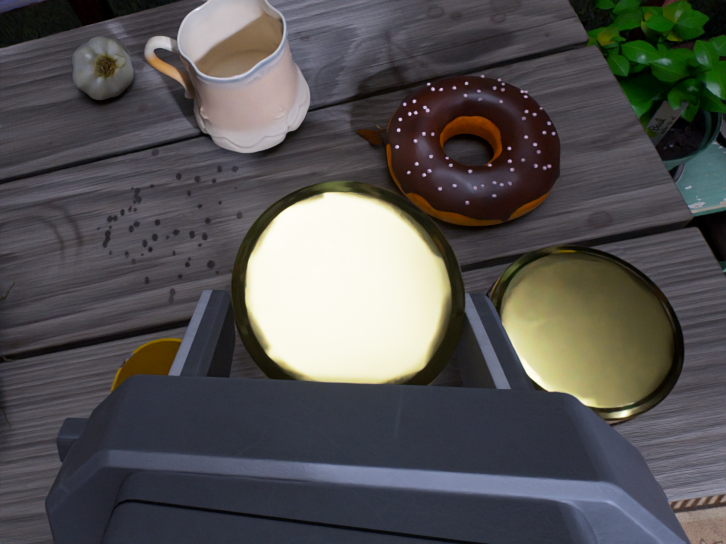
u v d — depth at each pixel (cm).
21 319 45.1
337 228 18.9
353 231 18.8
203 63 46.2
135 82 52.7
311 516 11.0
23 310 45.4
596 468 11.1
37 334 44.3
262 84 40.7
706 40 110.0
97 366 42.4
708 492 32.6
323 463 11.7
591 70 44.5
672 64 54.8
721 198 70.4
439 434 12.1
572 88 44.2
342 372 17.7
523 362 24.1
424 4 50.1
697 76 54.6
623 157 41.2
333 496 11.4
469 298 18.7
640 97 60.7
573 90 44.1
